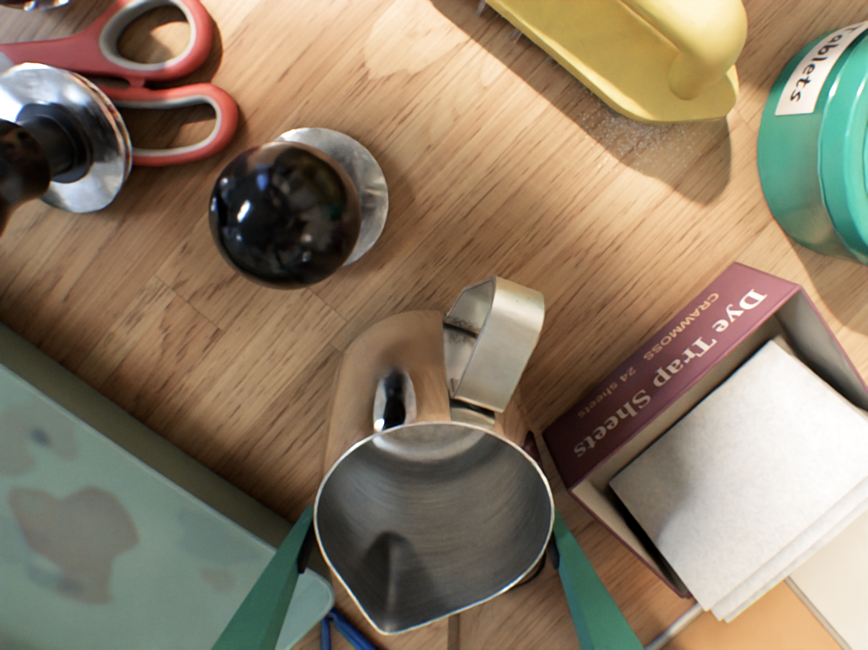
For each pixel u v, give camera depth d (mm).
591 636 132
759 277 251
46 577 265
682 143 259
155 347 250
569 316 272
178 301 246
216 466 267
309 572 248
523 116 247
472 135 246
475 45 237
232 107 222
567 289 269
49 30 213
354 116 238
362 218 238
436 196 251
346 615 298
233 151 235
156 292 244
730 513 255
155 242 239
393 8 230
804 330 259
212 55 224
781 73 255
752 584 240
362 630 301
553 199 258
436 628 307
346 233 172
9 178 168
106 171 210
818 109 221
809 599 282
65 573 266
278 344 257
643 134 256
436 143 245
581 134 252
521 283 265
